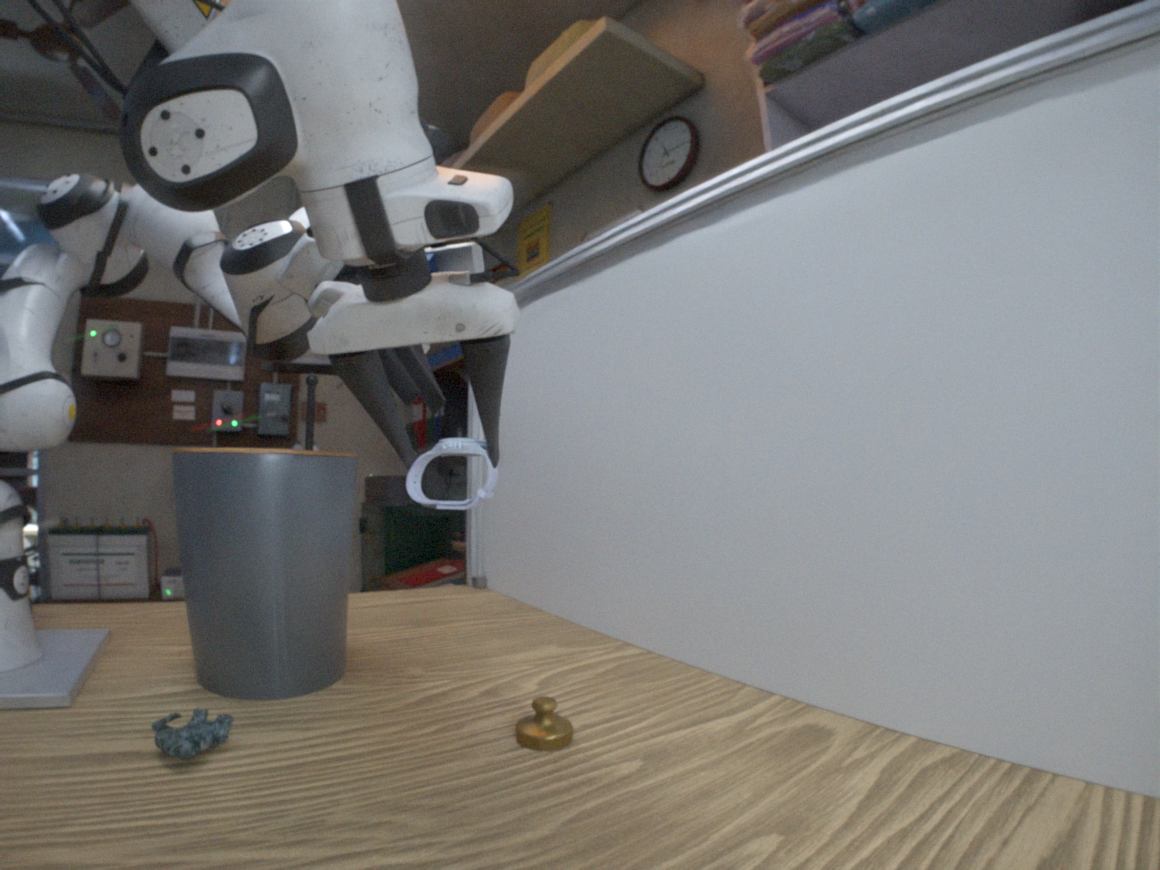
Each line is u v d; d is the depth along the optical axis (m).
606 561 0.935
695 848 0.347
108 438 2.482
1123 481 0.342
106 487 2.484
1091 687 0.347
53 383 0.539
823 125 1.202
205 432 2.794
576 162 2.190
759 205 0.678
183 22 0.273
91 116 2.252
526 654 0.818
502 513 1.250
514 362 1.224
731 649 0.703
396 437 0.447
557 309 1.085
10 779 0.315
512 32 2.105
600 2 1.914
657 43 1.825
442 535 2.970
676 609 0.793
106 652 0.644
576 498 1.013
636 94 1.708
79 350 2.385
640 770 0.470
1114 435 0.349
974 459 0.458
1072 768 0.347
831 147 0.556
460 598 1.187
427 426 2.980
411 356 0.548
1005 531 0.429
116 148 2.441
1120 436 0.345
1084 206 0.358
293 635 0.597
